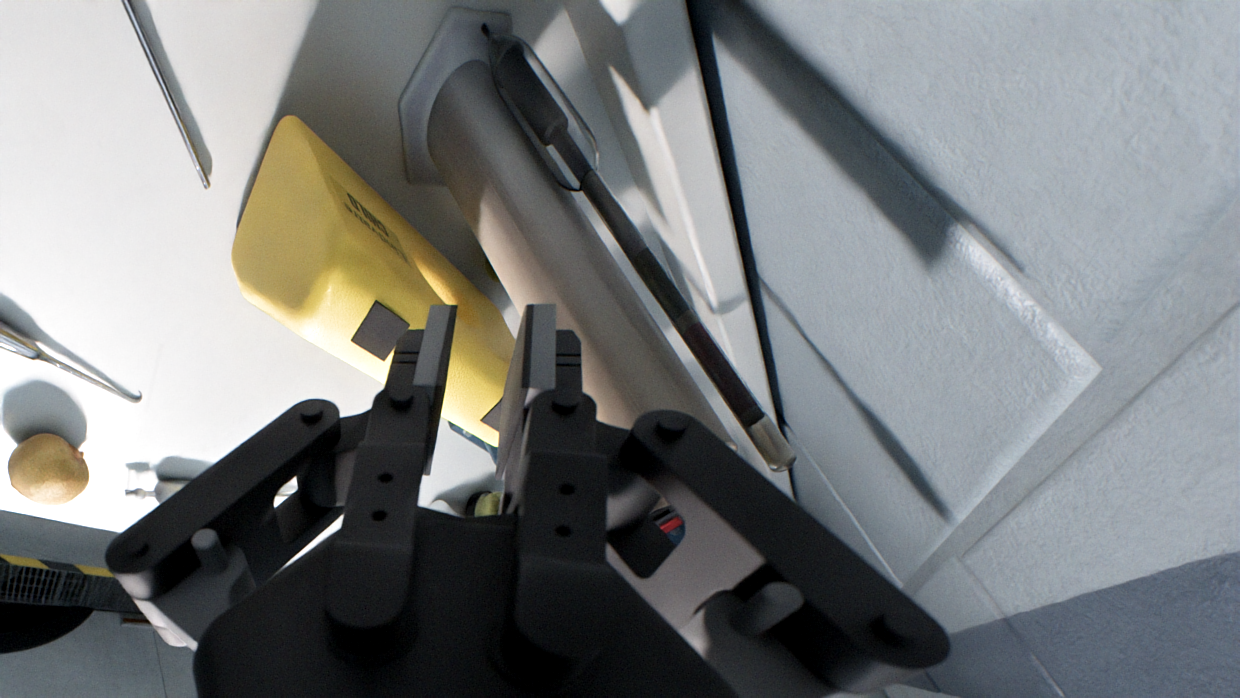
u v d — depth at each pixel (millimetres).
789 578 65
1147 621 141
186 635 82
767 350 358
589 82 239
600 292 174
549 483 71
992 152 99
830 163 154
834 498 438
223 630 73
